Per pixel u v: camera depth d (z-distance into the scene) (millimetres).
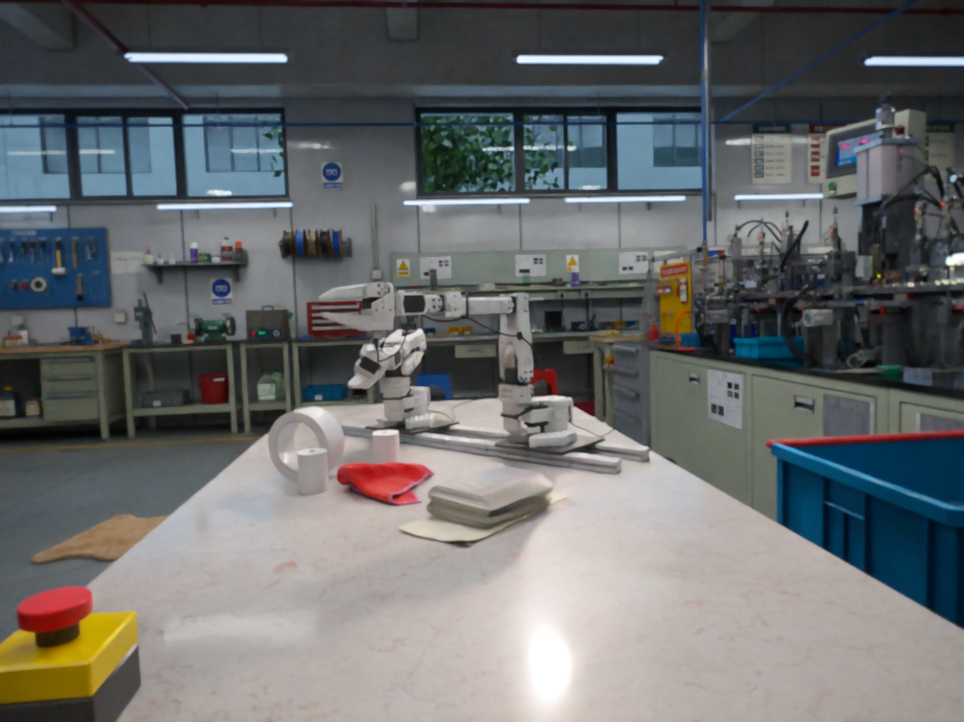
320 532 769
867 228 2151
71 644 408
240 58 5002
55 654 396
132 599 601
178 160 6259
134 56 4871
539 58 5169
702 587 587
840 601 551
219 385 5862
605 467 1001
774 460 2391
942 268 1943
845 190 2524
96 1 4701
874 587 575
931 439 1222
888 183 2036
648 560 653
